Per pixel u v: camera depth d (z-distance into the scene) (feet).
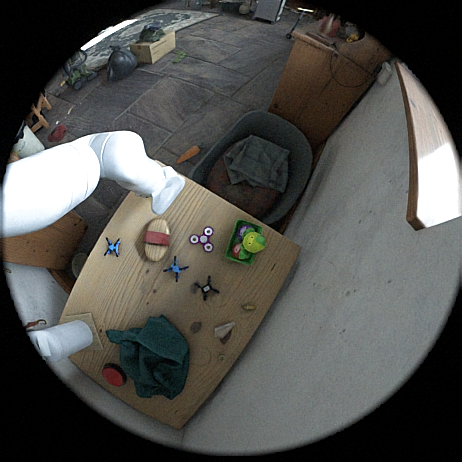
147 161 1.017
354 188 1.715
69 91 4.659
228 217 2.058
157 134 4.504
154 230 1.811
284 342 1.339
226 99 5.030
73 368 1.362
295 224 3.185
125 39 5.683
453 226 0.469
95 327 1.590
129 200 1.971
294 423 0.610
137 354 1.485
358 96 2.742
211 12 7.084
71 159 0.455
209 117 4.796
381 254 0.923
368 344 0.641
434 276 0.489
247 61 5.697
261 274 1.962
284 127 4.162
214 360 1.696
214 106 4.914
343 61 2.267
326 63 2.525
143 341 1.486
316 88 3.152
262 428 0.736
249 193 4.115
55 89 4.650
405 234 0.790
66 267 3.465
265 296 1.914
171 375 1.570
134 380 1.385
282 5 6.045
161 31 4.354
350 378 0.586
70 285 3.116
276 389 0.974
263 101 5.174
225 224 2.037
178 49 5.594
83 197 0.559
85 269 1.732
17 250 1.862
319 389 0.691
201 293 1.851
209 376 1.641
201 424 1.298
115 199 4.005
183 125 4.651
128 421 1.141
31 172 0.311
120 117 4.534
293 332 1.327
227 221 2.047
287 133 4.241
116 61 4.042
